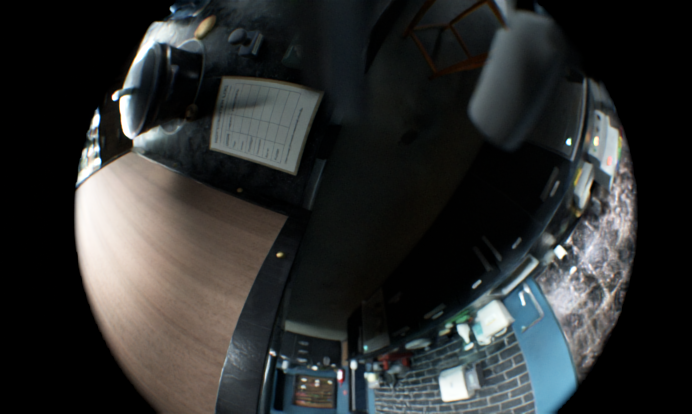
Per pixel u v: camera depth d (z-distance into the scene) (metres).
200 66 0.119
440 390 0.784
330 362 3.029
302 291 2.111
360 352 1.598
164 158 0.210
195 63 0.102
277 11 0.092
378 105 0.920
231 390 0.050
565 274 0.394
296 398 2.023
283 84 0.188
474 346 0.831
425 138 1.040
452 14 0.367
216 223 0.195
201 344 0.070
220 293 0.126
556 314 0.338
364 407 1.810
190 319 0.081
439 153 1.098
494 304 0.730
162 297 0.071
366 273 1.858
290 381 2.406
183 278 0.107
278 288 0.167
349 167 1.170
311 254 1.668
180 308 0.081
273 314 0.138
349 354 1.821
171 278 0.094
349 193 1.288
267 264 0.186
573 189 0.271
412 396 0.975
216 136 0.220
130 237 0.066
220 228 0.192
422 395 0.893
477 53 0.564
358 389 2.217
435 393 0.799
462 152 1.079
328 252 1.650
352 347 1.843
